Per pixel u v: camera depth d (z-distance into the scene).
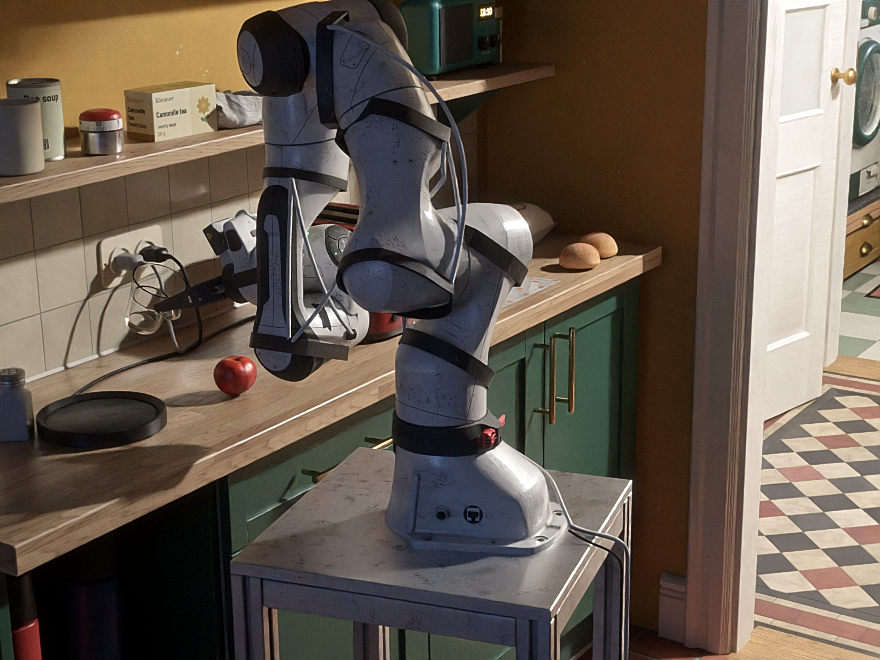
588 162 3.297
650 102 3.181
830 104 4.682
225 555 2.228
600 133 3.264
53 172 2.127
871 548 3.907
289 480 2.320
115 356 2.513
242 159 2.735
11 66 2.287
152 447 2.117
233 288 2.165
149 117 2.345
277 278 2.010
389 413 2.519
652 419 3.367
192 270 2.669
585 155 3.297
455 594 1.713
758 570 3.793
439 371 1.801
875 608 3.596
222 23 2.652
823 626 3.515
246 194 2.758
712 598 3.368
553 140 3.331
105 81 2.447
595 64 3.230
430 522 1.844
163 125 2.357
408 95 1.801
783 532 4.005
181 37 2.574
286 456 2.292
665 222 3.230
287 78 1.861
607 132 3.254
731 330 3.182
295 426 2.233
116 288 2.523
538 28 3.284
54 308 2.417
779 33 3.061
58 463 2.065
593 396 3.132
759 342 3.228
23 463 2.067
